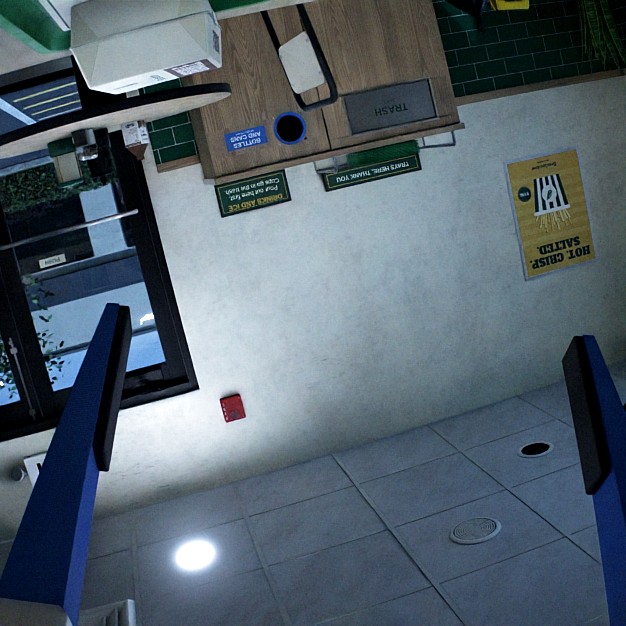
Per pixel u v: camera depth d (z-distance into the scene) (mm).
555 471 4036
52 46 833
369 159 4385
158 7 711
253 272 4756
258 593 3566
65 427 142
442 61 4190
